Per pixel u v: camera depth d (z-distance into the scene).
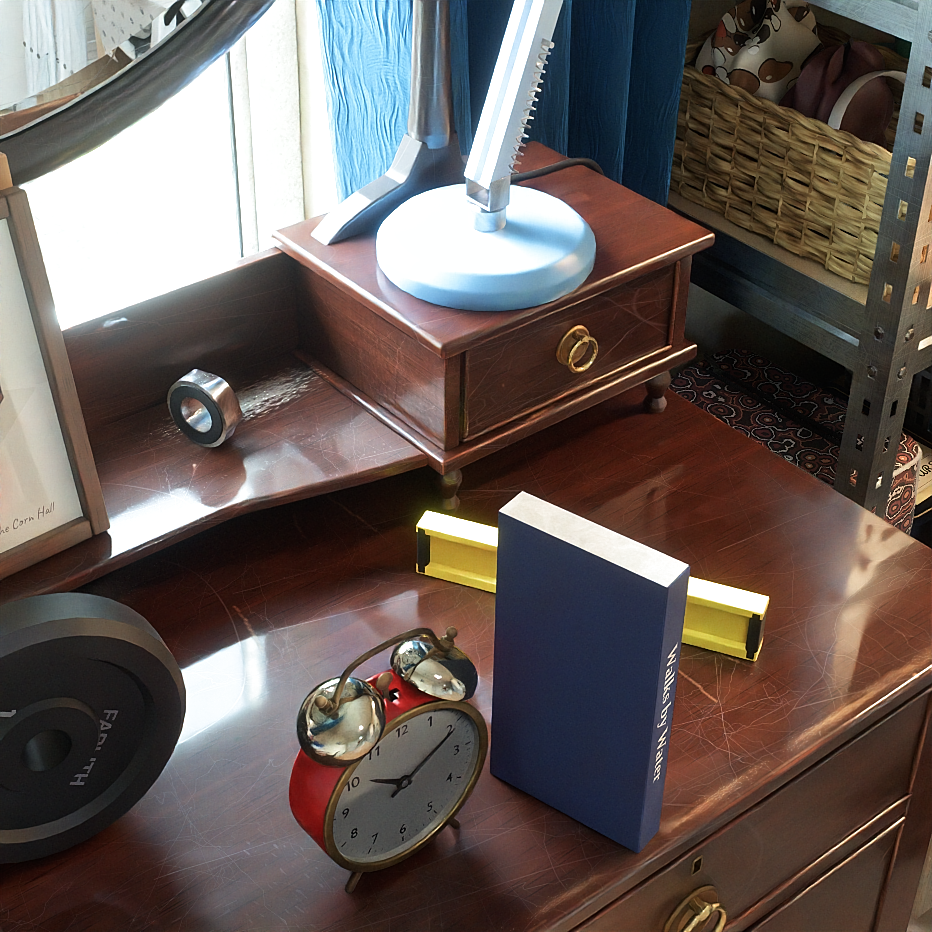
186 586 1.108
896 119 1.583
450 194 1.183
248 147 1.556
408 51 1.282
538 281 1.100
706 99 1.524
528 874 0.917
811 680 1.045
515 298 1.098
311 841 0.933
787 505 1.190
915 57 1.300
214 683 1.034
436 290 1.100
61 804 0.907
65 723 0.873
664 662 0.850
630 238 1.187
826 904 1.166
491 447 1.150
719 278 1.565
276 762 0.981
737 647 1.057
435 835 0.923
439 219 1.151
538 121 1.358
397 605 1.096
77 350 1.112
